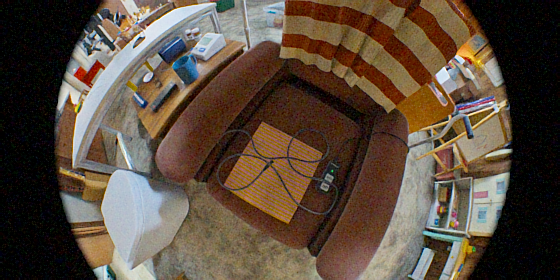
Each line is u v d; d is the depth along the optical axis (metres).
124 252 0.195
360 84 0.408
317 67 0.457
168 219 0.522
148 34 0.410
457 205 0.540
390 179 0.307
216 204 0.820
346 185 0.455
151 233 0.369
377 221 0.267
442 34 0.102
